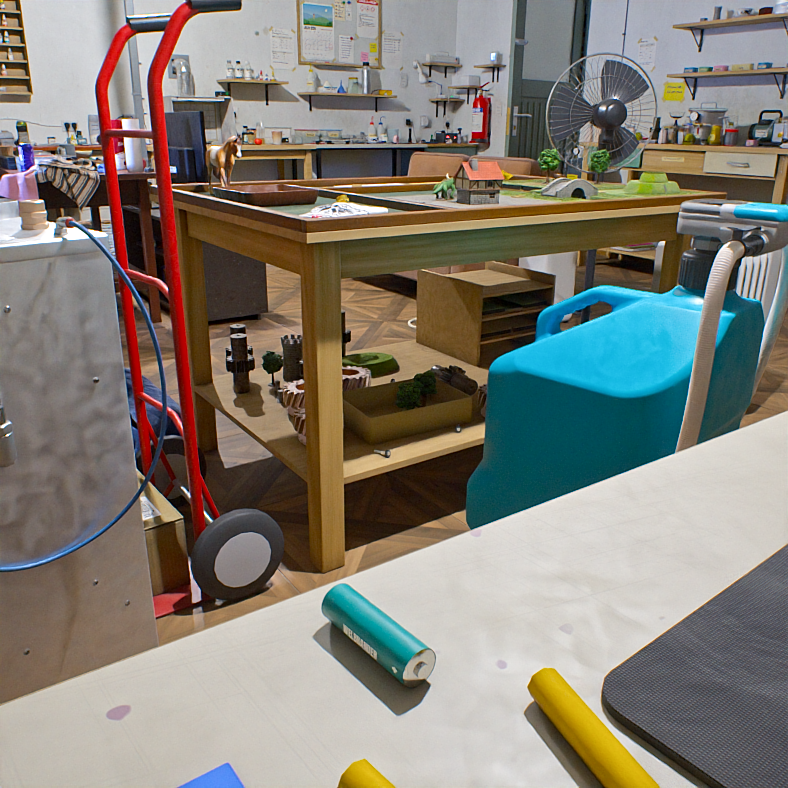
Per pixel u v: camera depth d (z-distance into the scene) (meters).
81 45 5.011
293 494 1.967
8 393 0.711
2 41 4.740
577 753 0.216
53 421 0.753
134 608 0.885
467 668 0.253
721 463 0.411
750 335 1.258
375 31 6.217
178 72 5.305
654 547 0.328
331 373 1.476
